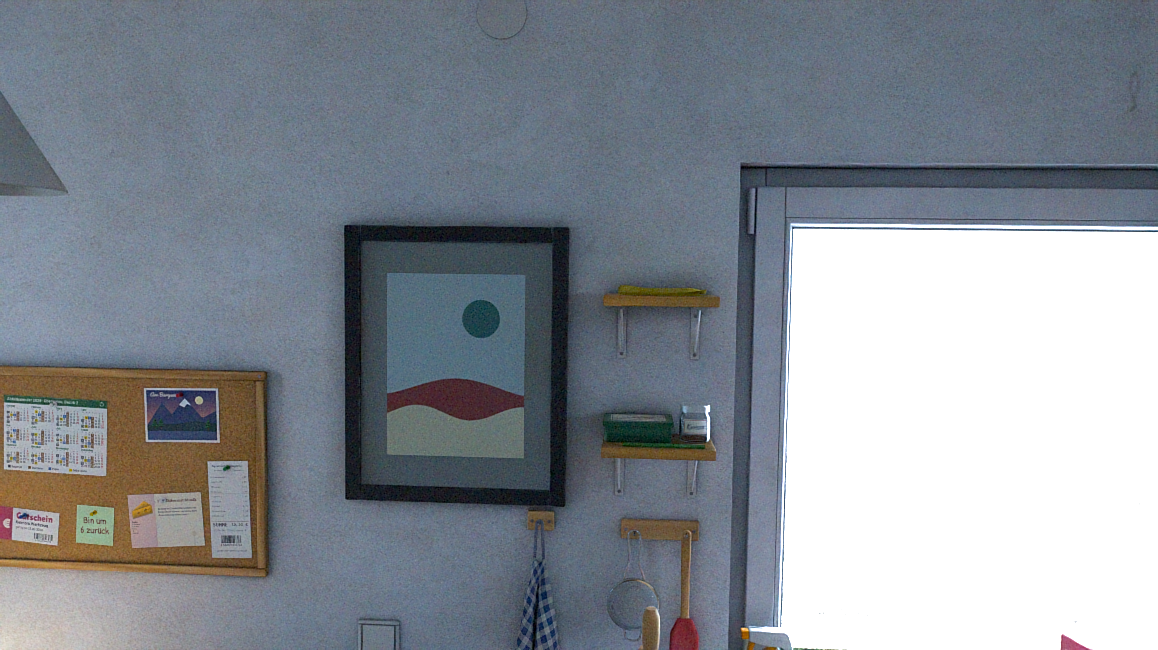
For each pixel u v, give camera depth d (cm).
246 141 162.4
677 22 155.5
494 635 165.2
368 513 165.4
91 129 164.4
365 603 166.6
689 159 156.9
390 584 166.0
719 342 158.6
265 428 164.7
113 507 167.8
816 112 154.8
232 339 165.1
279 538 167.0
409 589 165.8
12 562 169.5
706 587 161.7
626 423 149.9
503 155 159.2
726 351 158.6
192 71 162.3
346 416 161.9
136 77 163.1
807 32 154.0
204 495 166.4
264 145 162.2
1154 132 150.9
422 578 165.5
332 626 167.4
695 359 159.1
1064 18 150.8
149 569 167.6
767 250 161.9
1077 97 151.5
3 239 167.0
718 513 160.7
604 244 158.9
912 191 159.3
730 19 154.8
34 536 169.3
